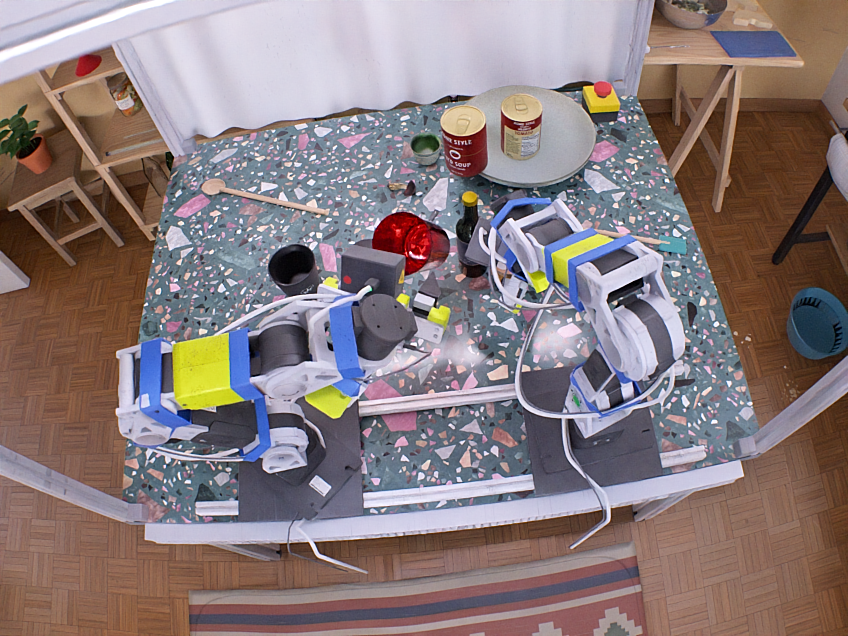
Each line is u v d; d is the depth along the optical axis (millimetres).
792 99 2179
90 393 1864
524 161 1163
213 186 1241
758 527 1459
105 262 2142
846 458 1509
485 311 1034
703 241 1939
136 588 1526
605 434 816
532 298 1038
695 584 1410
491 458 908
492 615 1433
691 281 1025
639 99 2207
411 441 933
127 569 1557
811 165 2076
